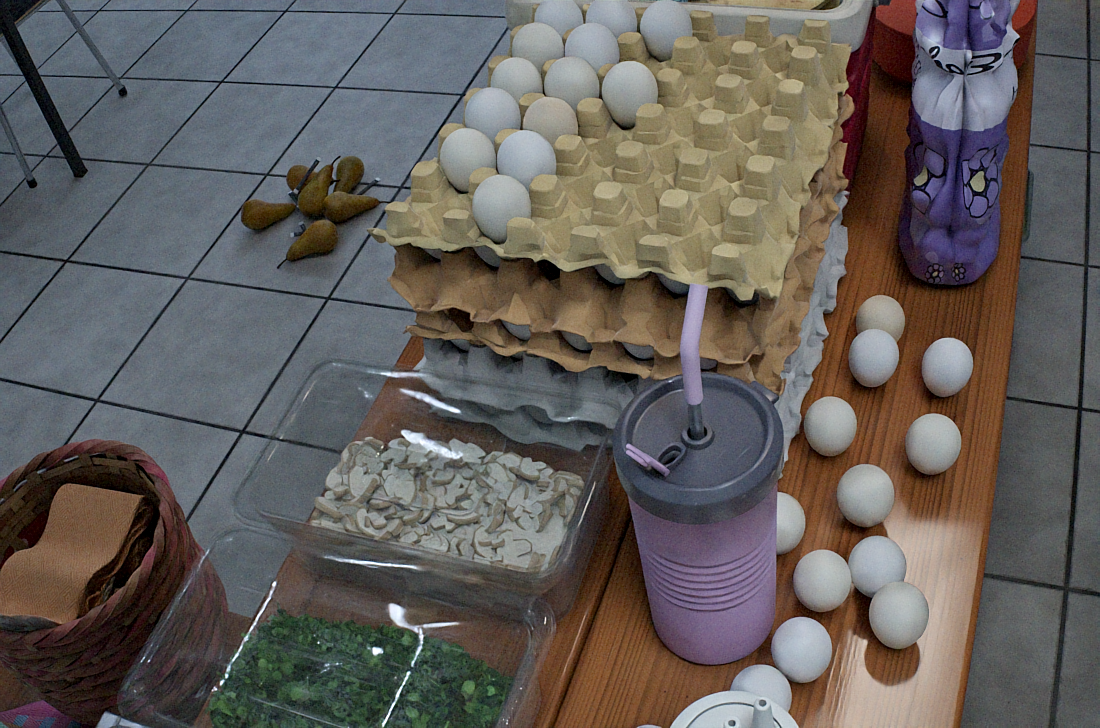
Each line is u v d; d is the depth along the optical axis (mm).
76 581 879
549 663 836
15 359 2660
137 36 3705
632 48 930
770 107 875
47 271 2880
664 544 711
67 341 2672
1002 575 1861
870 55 1113
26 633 838
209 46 3558
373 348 2482
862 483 833
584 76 880
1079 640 1753
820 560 795
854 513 839
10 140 3067
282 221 2850
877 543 797
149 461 944
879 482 832
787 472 919
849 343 1002
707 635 778
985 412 926
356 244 2737
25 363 2643
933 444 852
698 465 681
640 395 717
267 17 3624
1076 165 2529
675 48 915
